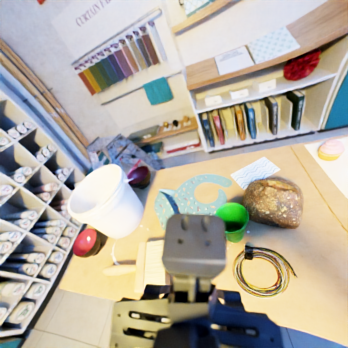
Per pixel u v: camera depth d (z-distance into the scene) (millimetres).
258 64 1177
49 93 1959
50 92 2032
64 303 1350
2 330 1182
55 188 1646
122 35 1486
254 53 1255
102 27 1461
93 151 1702
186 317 103
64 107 2180
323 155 491
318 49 1231
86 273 553
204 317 101
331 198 415
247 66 1236
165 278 411
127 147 1591
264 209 409
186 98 1898
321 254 344
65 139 2122
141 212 640
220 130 1784
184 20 1249
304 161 530
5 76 1578
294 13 1251
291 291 322
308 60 1246
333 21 1095
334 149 465
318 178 468
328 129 1549
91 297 1299
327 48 1260
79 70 1604
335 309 289
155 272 426
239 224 449
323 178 462
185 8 1233
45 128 1863
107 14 1391
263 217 415
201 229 125
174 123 1943
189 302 105
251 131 1718
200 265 109
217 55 1493
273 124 1611
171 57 1585
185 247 118
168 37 1455
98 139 1722
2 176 1231
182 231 126
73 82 1904
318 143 558
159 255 458
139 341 134
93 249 550
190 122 1961
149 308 139
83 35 1526
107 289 483
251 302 335
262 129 1839
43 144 1710
